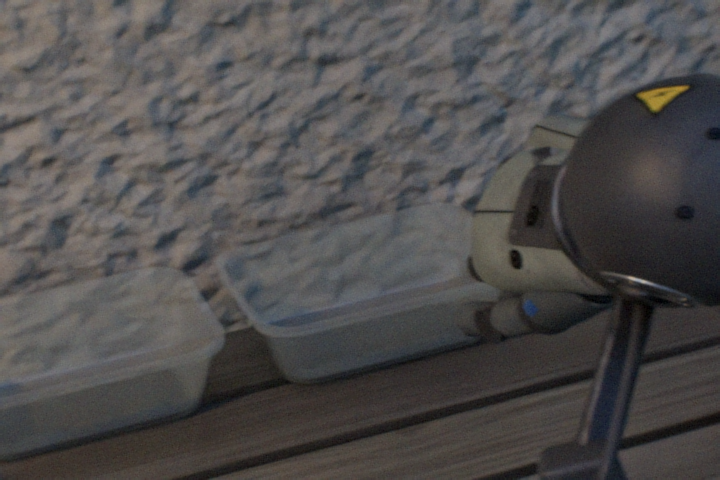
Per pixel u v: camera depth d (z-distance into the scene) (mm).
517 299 655
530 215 600
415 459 869
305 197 989
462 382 923
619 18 994
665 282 463
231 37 910
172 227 968
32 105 892
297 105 950
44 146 908
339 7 923
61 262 955
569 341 951
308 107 954
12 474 874
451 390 917
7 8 855
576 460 497
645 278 464
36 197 925
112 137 920
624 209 455
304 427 896
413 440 882
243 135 949
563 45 991
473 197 1034
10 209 924
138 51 895
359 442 883
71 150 916
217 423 902
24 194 921
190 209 965
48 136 906
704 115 453
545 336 956
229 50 914
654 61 1022
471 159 1016
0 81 877
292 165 973
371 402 912
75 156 919
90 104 903
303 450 888
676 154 449
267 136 955
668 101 460
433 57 964
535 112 1013
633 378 497
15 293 956
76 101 899
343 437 893
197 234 977
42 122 900
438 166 1011
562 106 1017
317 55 936
